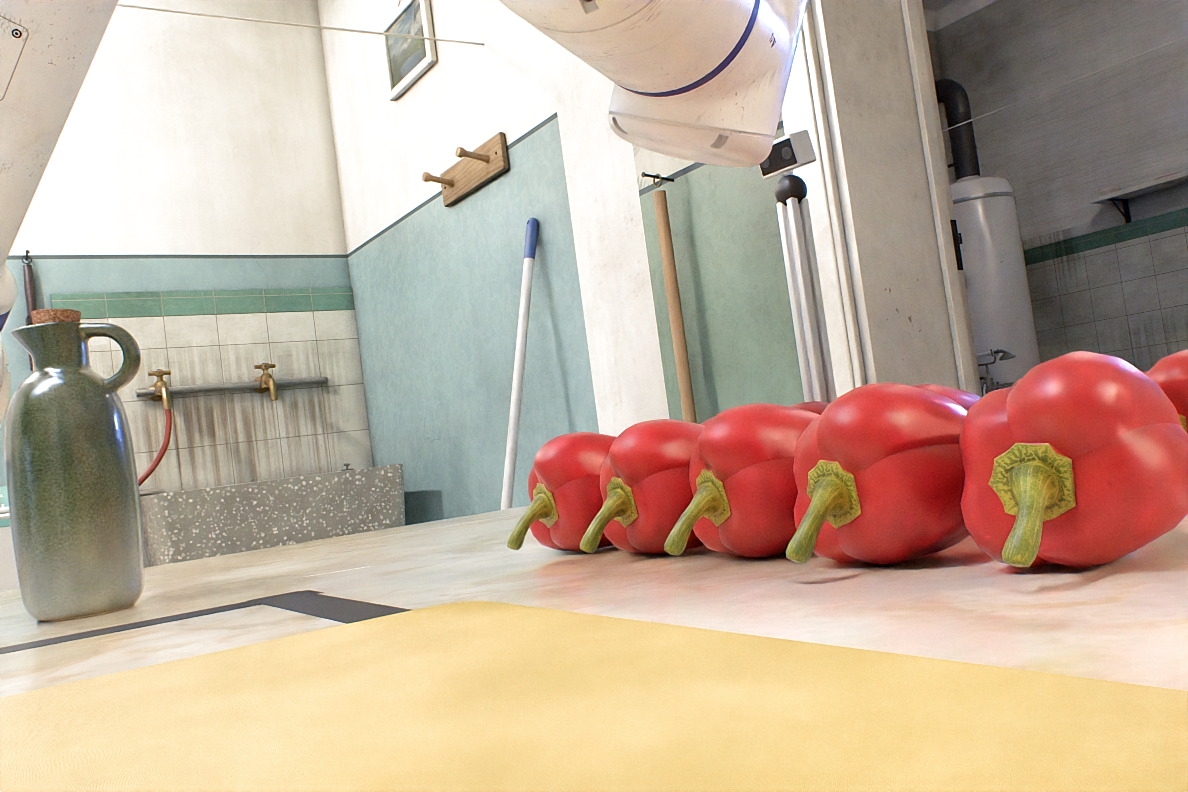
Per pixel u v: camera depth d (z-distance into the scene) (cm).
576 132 214.4
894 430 38.9
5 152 85.4
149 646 46.2
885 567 41.0
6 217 89.0
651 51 46.8
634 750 19.9
